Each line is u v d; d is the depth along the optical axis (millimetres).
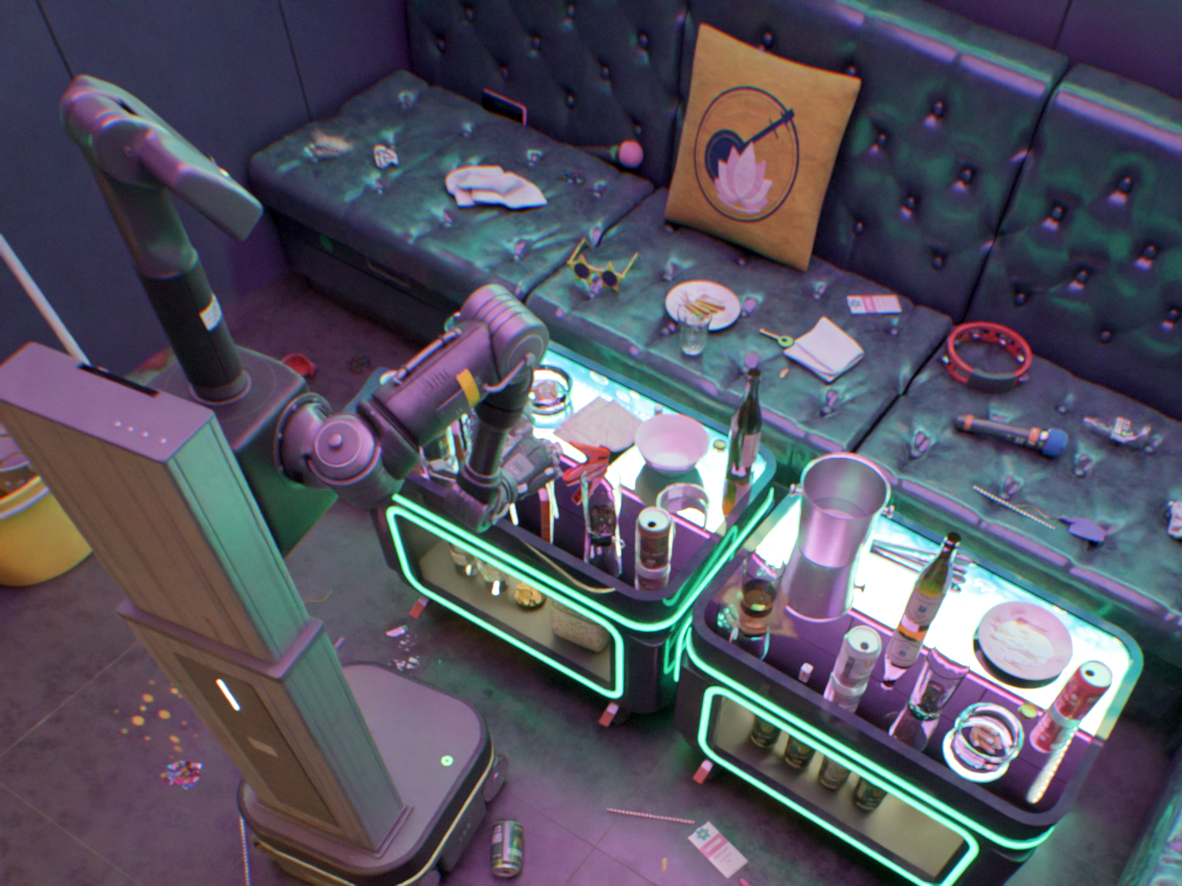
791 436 2139
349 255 2576
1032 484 2102
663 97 2425
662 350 2218
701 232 2449
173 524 1038
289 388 1133
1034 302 2285
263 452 1122
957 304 2381
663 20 2290
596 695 2249
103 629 2233
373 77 2677
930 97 2106
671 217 2448
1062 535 2029
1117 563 2003
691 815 2116
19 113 1991
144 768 2069
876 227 2359
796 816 2135
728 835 2099
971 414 2194
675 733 2216
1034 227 2171
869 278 2456
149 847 1984
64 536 2239
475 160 2536
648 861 2055
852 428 2139
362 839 1719
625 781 2145
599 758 2168
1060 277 2214
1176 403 2272
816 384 2205
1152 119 1944
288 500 1199
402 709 1907
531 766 2145
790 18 2139
